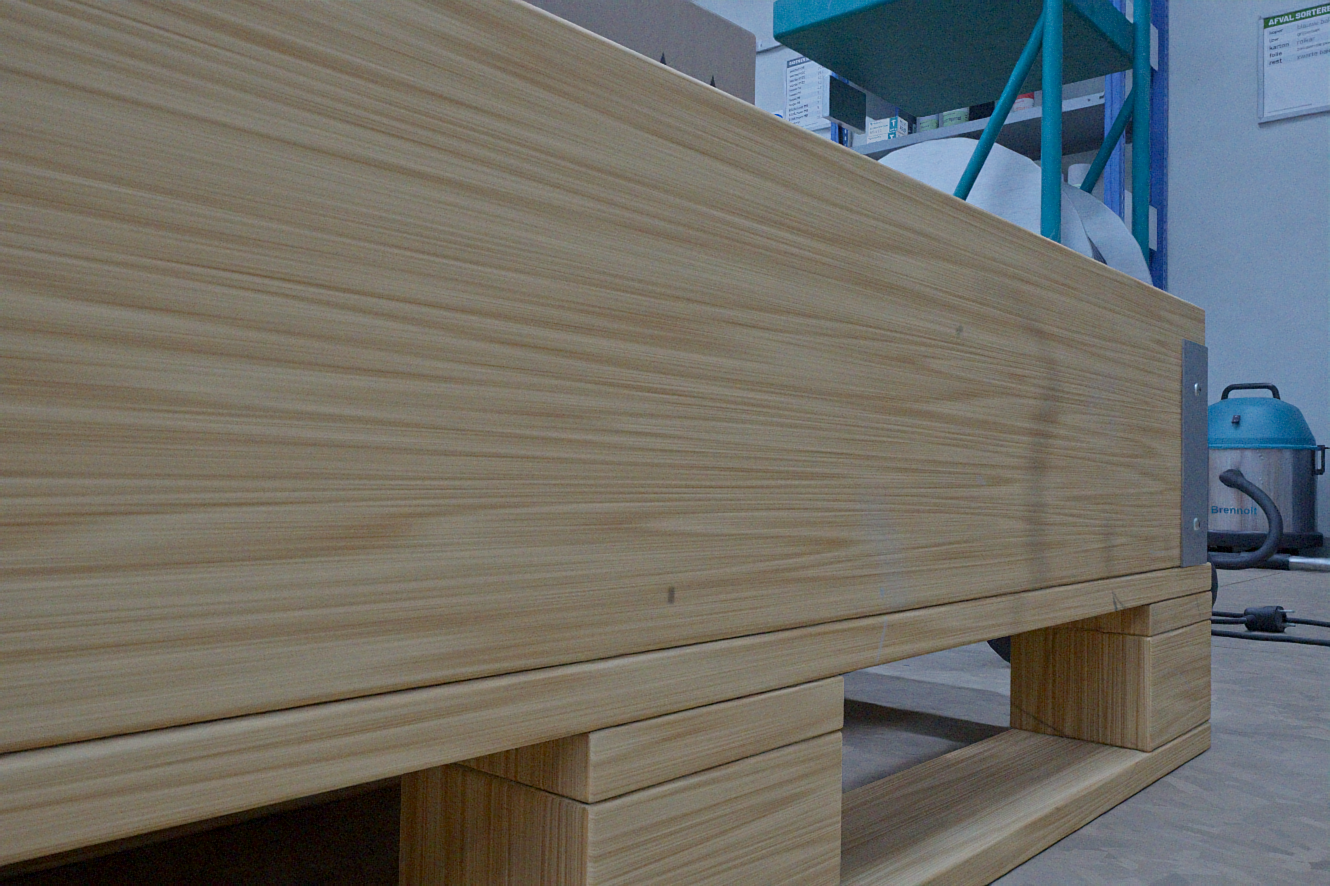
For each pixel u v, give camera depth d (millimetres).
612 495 337
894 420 469
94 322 223
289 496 255
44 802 215
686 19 673
